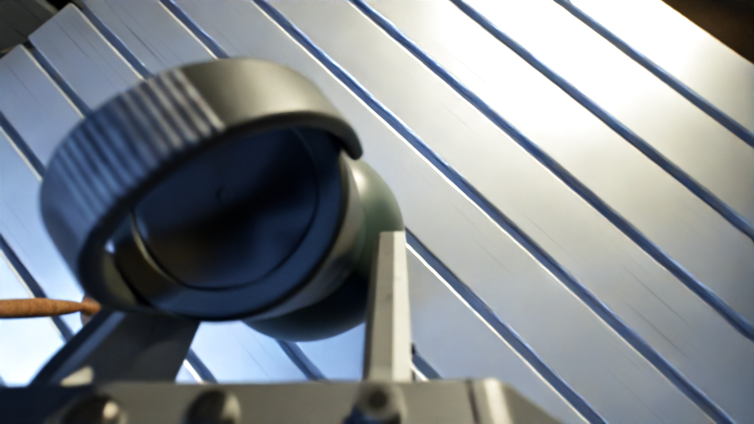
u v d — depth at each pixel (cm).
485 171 32.5
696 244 30.2
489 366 29.3
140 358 9.0
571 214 31.3
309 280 7.8
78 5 96.4
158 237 8.2
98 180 5.3
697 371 28.3
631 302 29.6
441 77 35.9
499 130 33.2
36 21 82.9
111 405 5.0
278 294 7.7
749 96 32.4
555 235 31.0
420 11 36.2
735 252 29.9
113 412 5.0
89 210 5.3
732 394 27.8
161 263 8.0
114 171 5.2
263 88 6.3
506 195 32.0
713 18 95.9
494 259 30.9
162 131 5.3
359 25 36.3
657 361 29.7
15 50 38.2
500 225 32.7
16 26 82.5
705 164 31.5
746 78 32.8
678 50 33.7
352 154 9.2
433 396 5.2
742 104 32.3
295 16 37.0
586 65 34.0
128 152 5.3
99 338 7.9
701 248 30.1
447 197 32.2
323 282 8.8
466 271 30.9
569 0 35.5
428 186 32.6
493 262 30.9
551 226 31.2
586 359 28.9
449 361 29.5
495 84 34.1
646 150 32.7
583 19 35.7
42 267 33.2
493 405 5.1
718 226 30.4
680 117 32.4
